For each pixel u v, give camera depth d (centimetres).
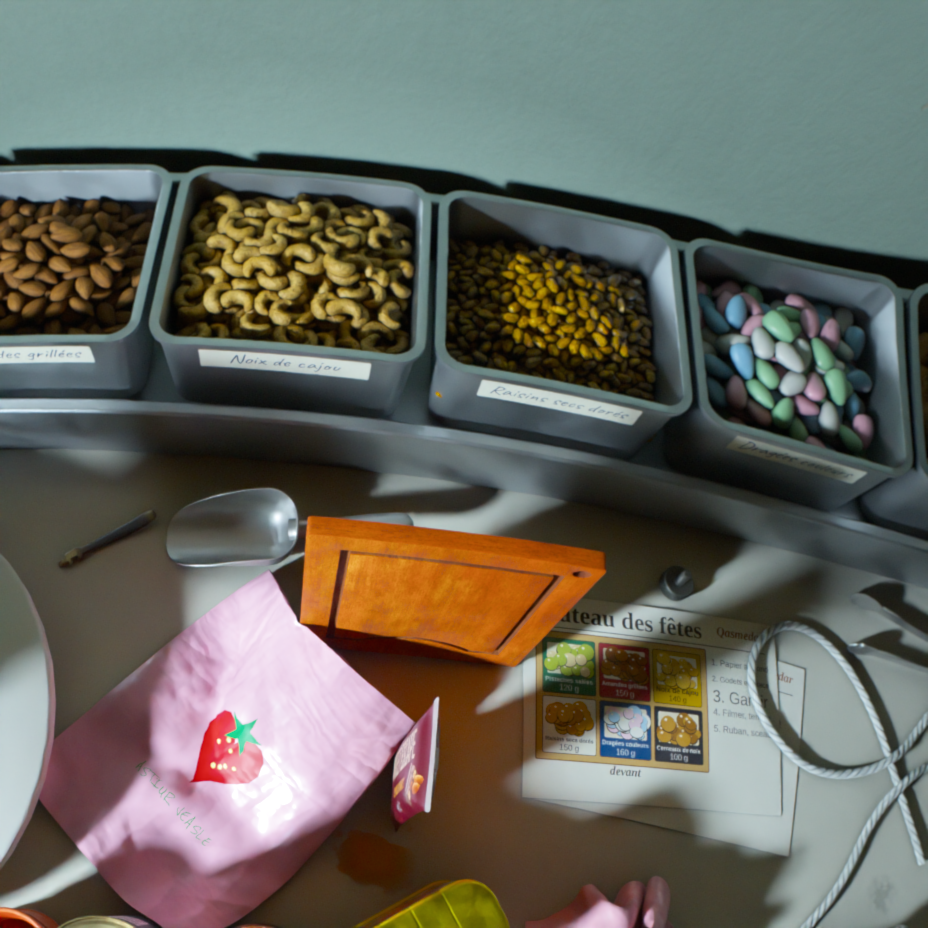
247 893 63.2
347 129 53.3
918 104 46.2
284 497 62.8
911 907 63.5
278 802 62.5
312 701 60.3
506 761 64.4
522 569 46.1
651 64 45.2
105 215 55.9
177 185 57.3
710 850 63.9
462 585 49.6
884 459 55.2
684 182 53.0
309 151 56.0
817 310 56.3
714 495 59.4
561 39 44.4
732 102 46.7
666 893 61.1
